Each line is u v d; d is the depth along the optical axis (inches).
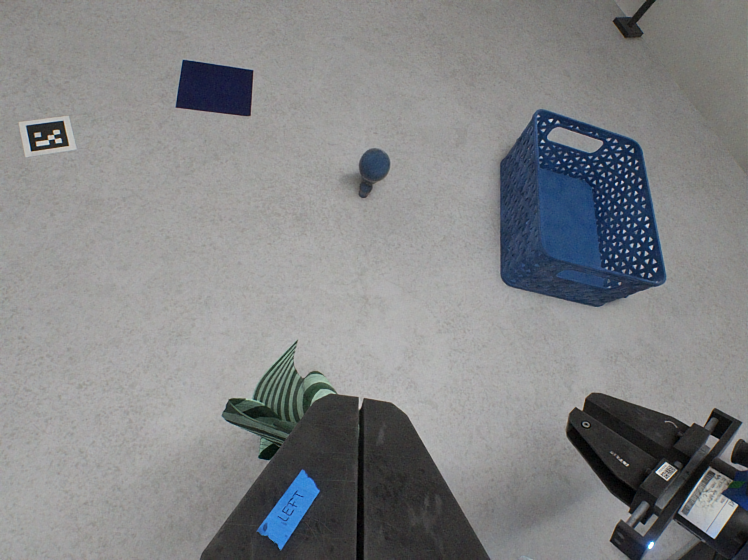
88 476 16.68
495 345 23.65
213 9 28.07
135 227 21.05
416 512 4.26
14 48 23.18
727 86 42.23
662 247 30.21
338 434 4.98
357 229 24.28
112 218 20.93
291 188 24.22
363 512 4.15
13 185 20.30
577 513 21.14
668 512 11.10
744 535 10.38
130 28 25.73
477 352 23.20
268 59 27.57
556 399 23.32
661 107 37.19
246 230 22.51
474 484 20.41
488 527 19.81
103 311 19.18
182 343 19.52
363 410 5.46
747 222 33.99
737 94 41.67
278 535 3.75
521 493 20.82
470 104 30.84
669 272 29.42
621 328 26.40
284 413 10.29
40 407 17.15
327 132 26.46
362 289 22.91
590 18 39.99
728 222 33.33
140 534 16.40
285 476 4.33
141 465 17.29
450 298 24.08
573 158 28.68
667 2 44.87
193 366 19.26
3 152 20.80
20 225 19.68
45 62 23.34
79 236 20.18
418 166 27.27
